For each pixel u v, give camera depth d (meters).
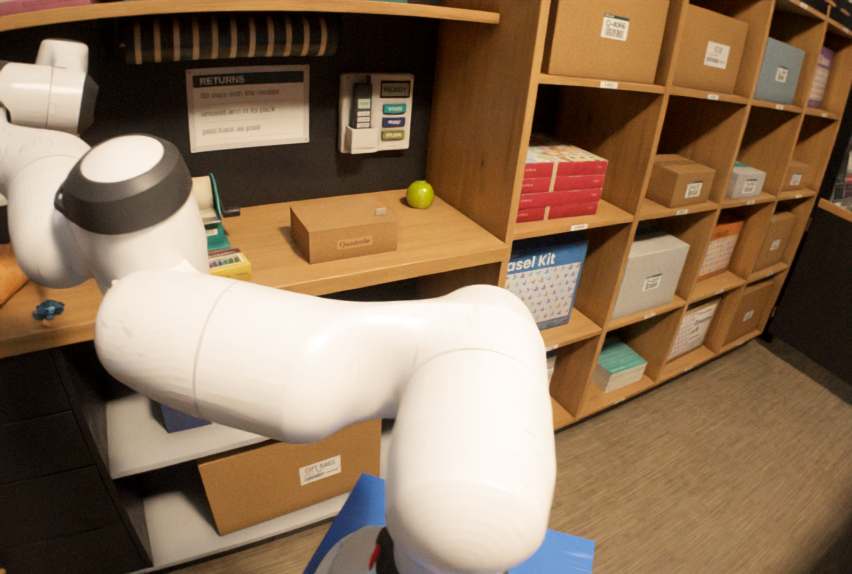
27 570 0.968
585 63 1.145
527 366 0.359
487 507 0.264
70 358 0.886
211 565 1.329
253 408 0.333
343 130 1.310
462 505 0.263
